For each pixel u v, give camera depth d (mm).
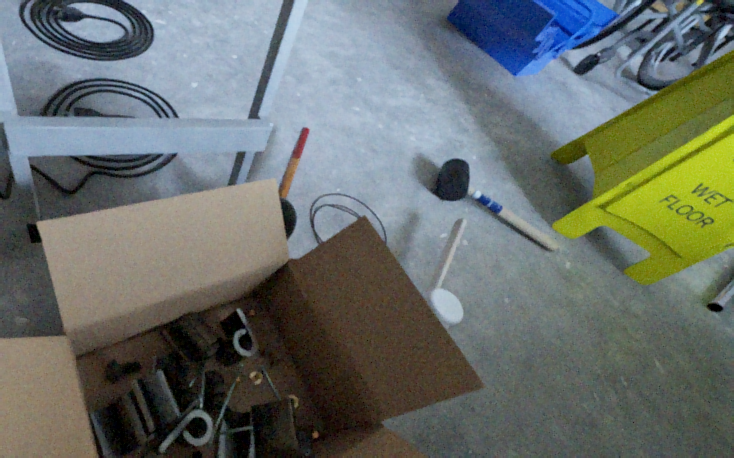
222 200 457
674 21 1404
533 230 888
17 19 841
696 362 826
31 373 321
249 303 595
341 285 459
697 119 814
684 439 695
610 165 967
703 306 955
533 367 691
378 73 1181
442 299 568
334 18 1325
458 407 603
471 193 895
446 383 379
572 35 1376
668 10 1639
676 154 776
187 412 427
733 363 860
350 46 1234
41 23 848
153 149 460
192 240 439
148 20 973
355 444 397
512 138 1186
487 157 1075
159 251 421
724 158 740
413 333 403
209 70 936
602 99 1630
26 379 314
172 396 444
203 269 446
